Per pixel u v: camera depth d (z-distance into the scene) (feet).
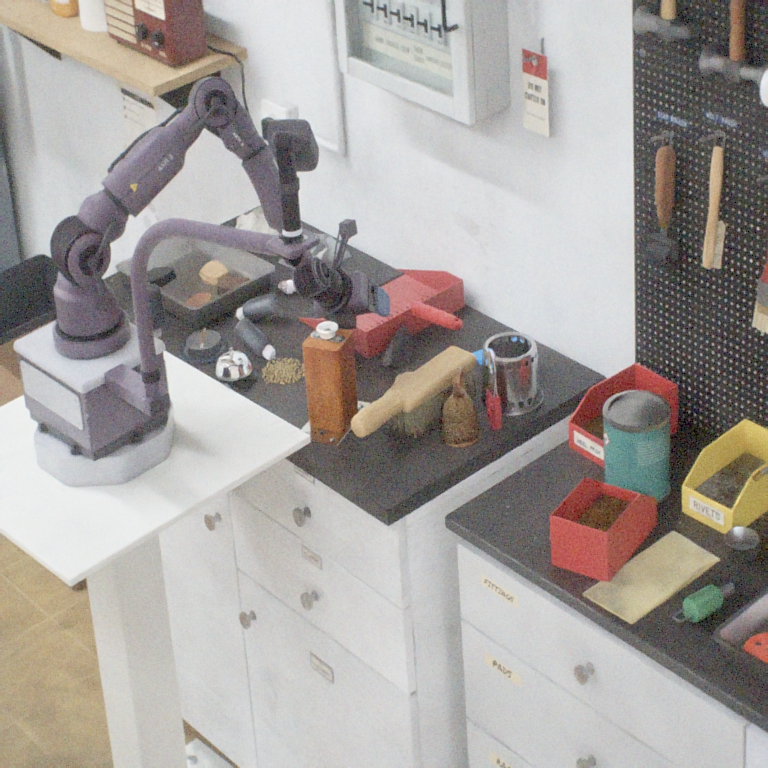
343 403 10.759
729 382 10.270
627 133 10.431
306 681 11.600
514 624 9.923
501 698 10.230
